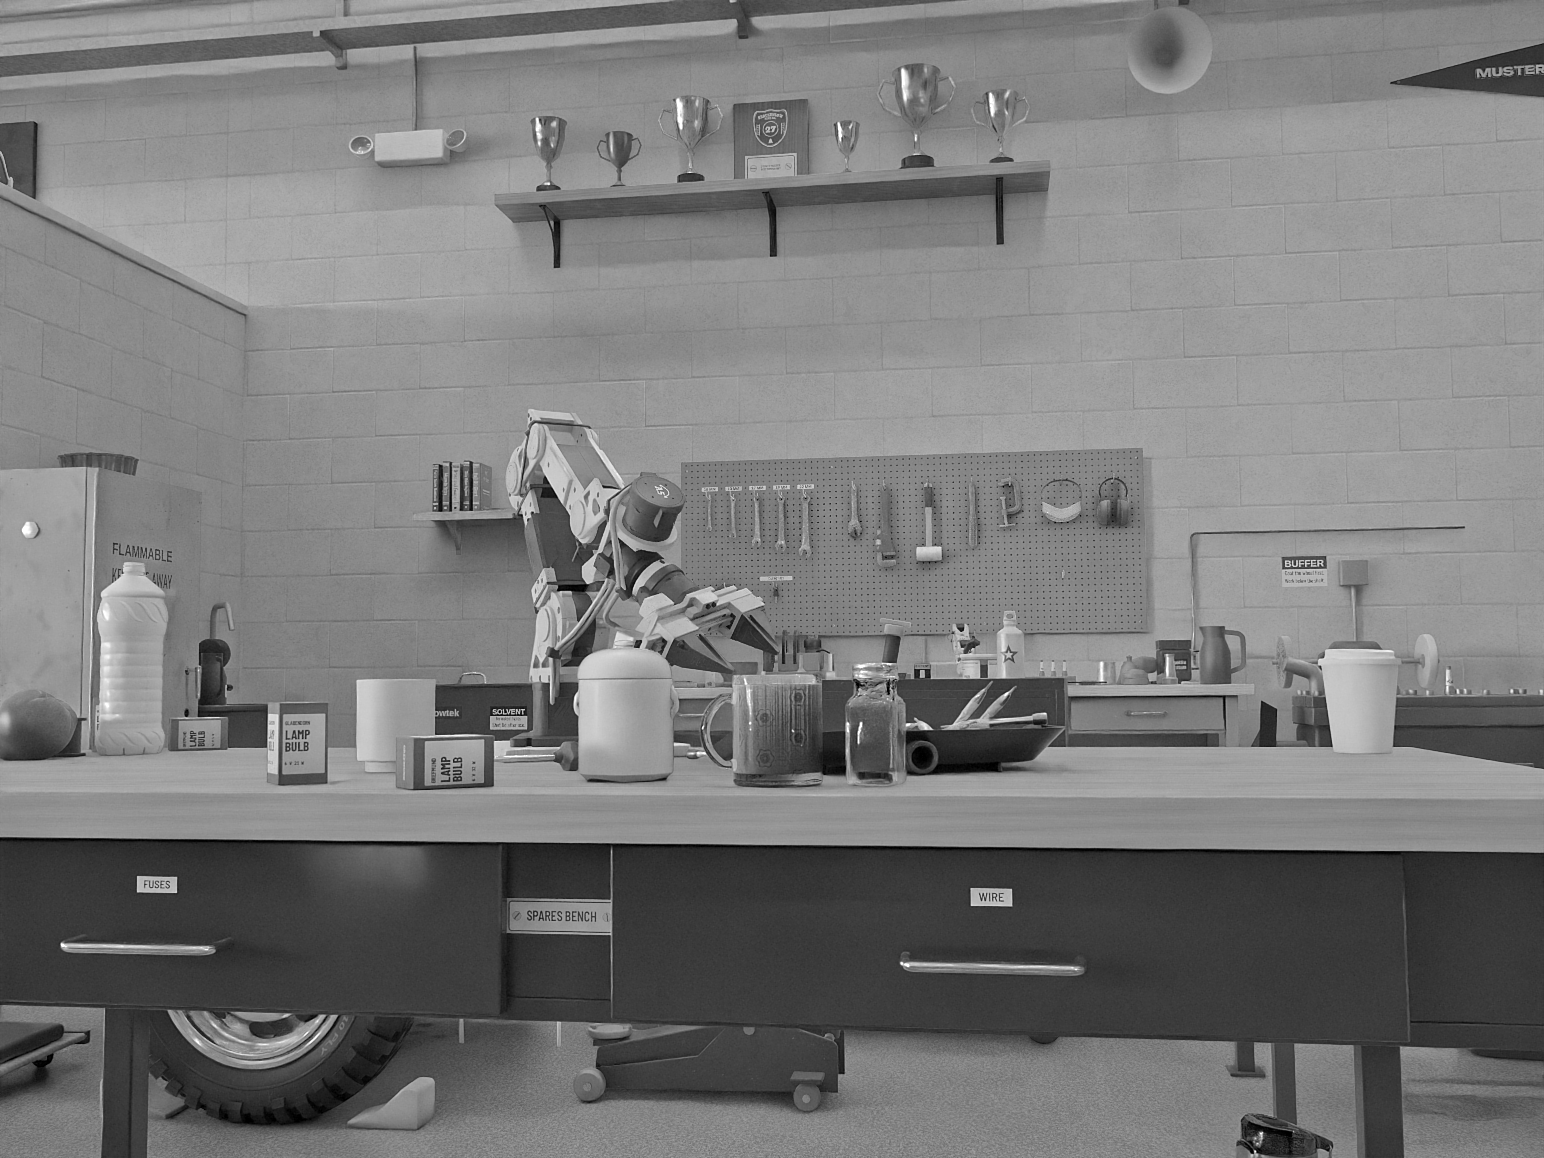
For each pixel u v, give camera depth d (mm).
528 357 6274
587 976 1243
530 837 1196
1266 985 1138
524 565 6215
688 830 1176
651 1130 3064
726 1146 2955
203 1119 3167
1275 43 5868
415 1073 3524
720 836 1171
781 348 6102
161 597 1948
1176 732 5216
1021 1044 3755
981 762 1418
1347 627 5675
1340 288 5765
